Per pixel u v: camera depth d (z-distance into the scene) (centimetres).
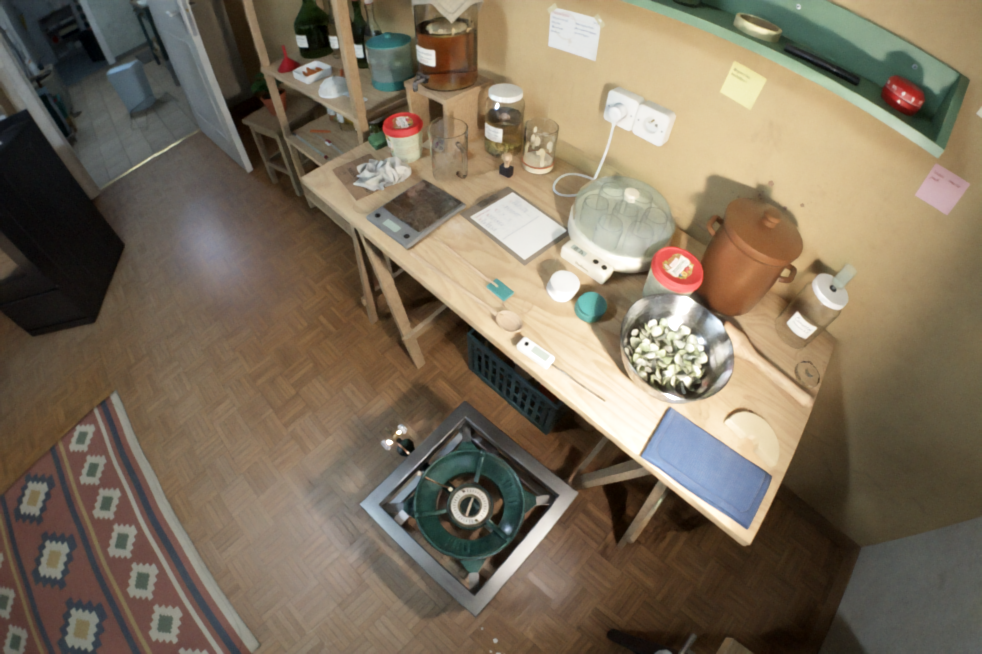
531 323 86.0
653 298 79.7
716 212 94.7
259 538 122.6
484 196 107.9
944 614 64.2
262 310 176.0
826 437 105.9
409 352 156.6
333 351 166.0
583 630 112.1
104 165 248.2
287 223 208.0
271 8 180.6
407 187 109.4
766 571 120.3
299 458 140.2
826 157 67.5
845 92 48.3
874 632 82.4
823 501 120.3
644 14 75.7
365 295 152.8
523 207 105.5
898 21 43.8
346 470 139.1
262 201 218.4
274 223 208.0
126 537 114.7
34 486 117.7
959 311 60.2
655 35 77.3
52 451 127.7
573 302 89.4
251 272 188.4
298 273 188.7
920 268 63.4
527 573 122.5
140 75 277.6
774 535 127.5
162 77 340.4
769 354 83.5
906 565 89.2
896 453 88.4
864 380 86.9
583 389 78.0
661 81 83.7
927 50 42.9
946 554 76.7
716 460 69.0
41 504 114.4
